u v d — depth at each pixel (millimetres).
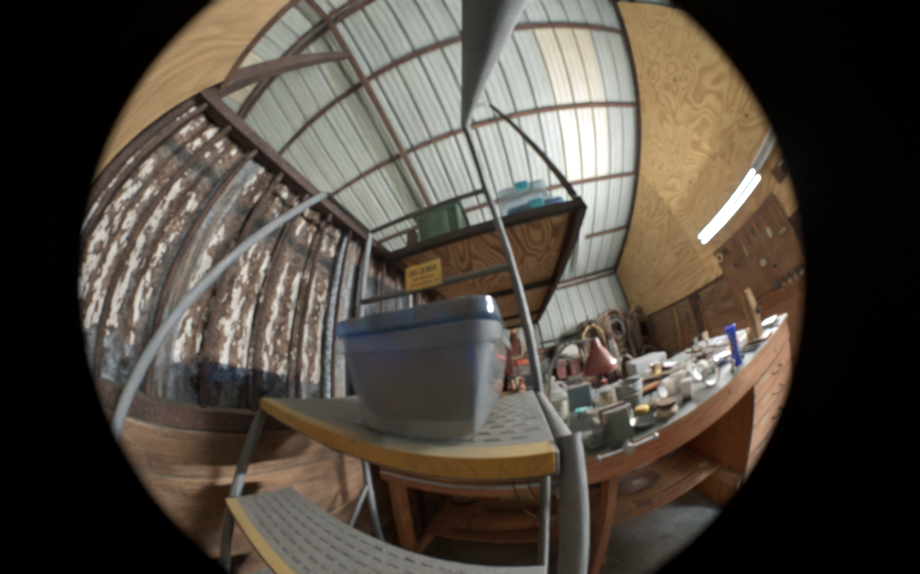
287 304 595
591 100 1447
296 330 612
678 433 211
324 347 720
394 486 535
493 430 192
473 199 2860
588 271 3849
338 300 793
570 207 876
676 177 1152
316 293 757
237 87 279
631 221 2553
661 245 1881
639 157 1707
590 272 3862
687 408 238
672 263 1690
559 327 3797
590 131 1788
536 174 2458
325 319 772
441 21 949
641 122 1283
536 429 164
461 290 1958
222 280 335
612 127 1628
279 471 266
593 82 1232
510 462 113
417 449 153
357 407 358
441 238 1115
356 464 528
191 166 215
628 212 2616
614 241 3146
